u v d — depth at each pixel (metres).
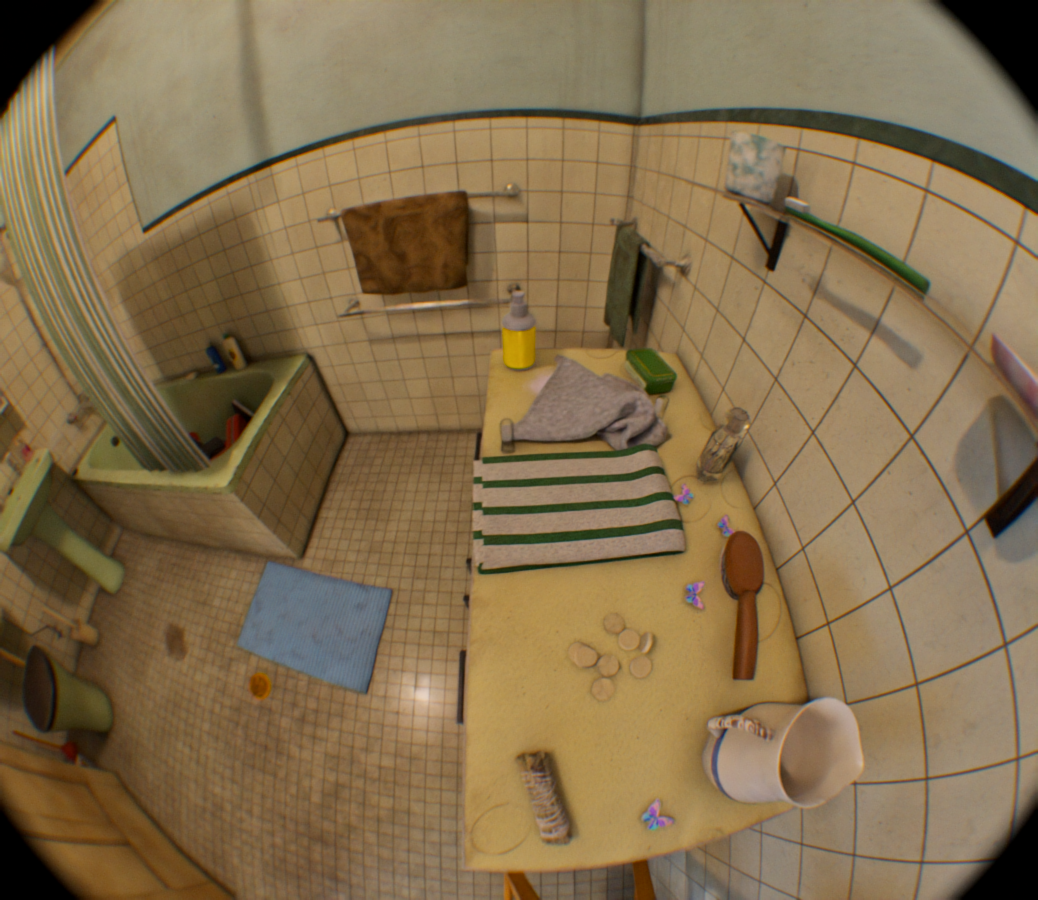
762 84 0.234
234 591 1.137
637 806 0.236
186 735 0.683
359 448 1.662
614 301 0.914
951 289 0.117
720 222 0.480
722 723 0.217
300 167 0.753
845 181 0.194
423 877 0.519
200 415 1.463
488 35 0.493
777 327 0.395
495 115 0.705
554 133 0.752
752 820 0.193
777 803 0.199
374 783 0.736
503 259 1.090
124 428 0.666
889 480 0.224
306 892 0.383
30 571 0.507
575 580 0.420
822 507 0.328
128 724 0.597
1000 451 0.092
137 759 0.505
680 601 0.393
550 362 0.722
